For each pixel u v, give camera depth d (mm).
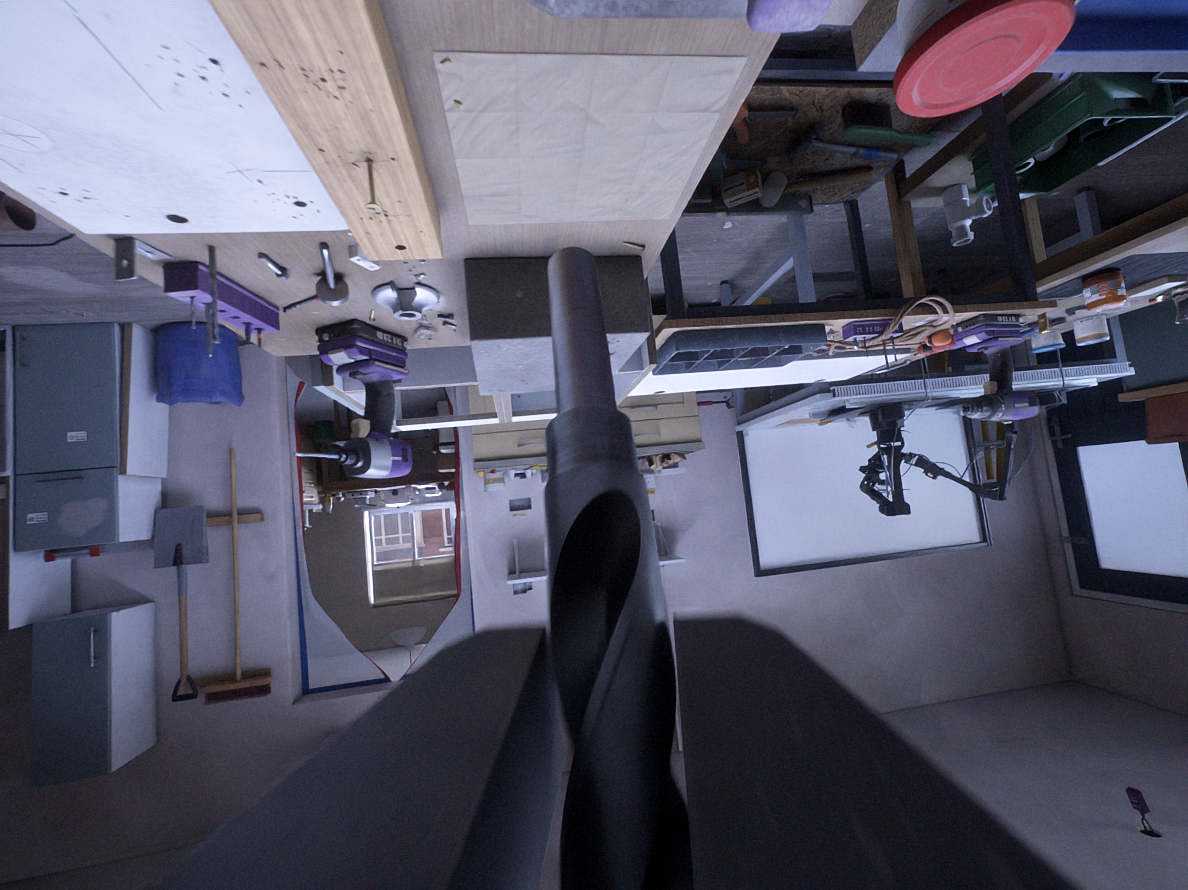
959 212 1667
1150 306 2496
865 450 2976
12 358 2563
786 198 1649
